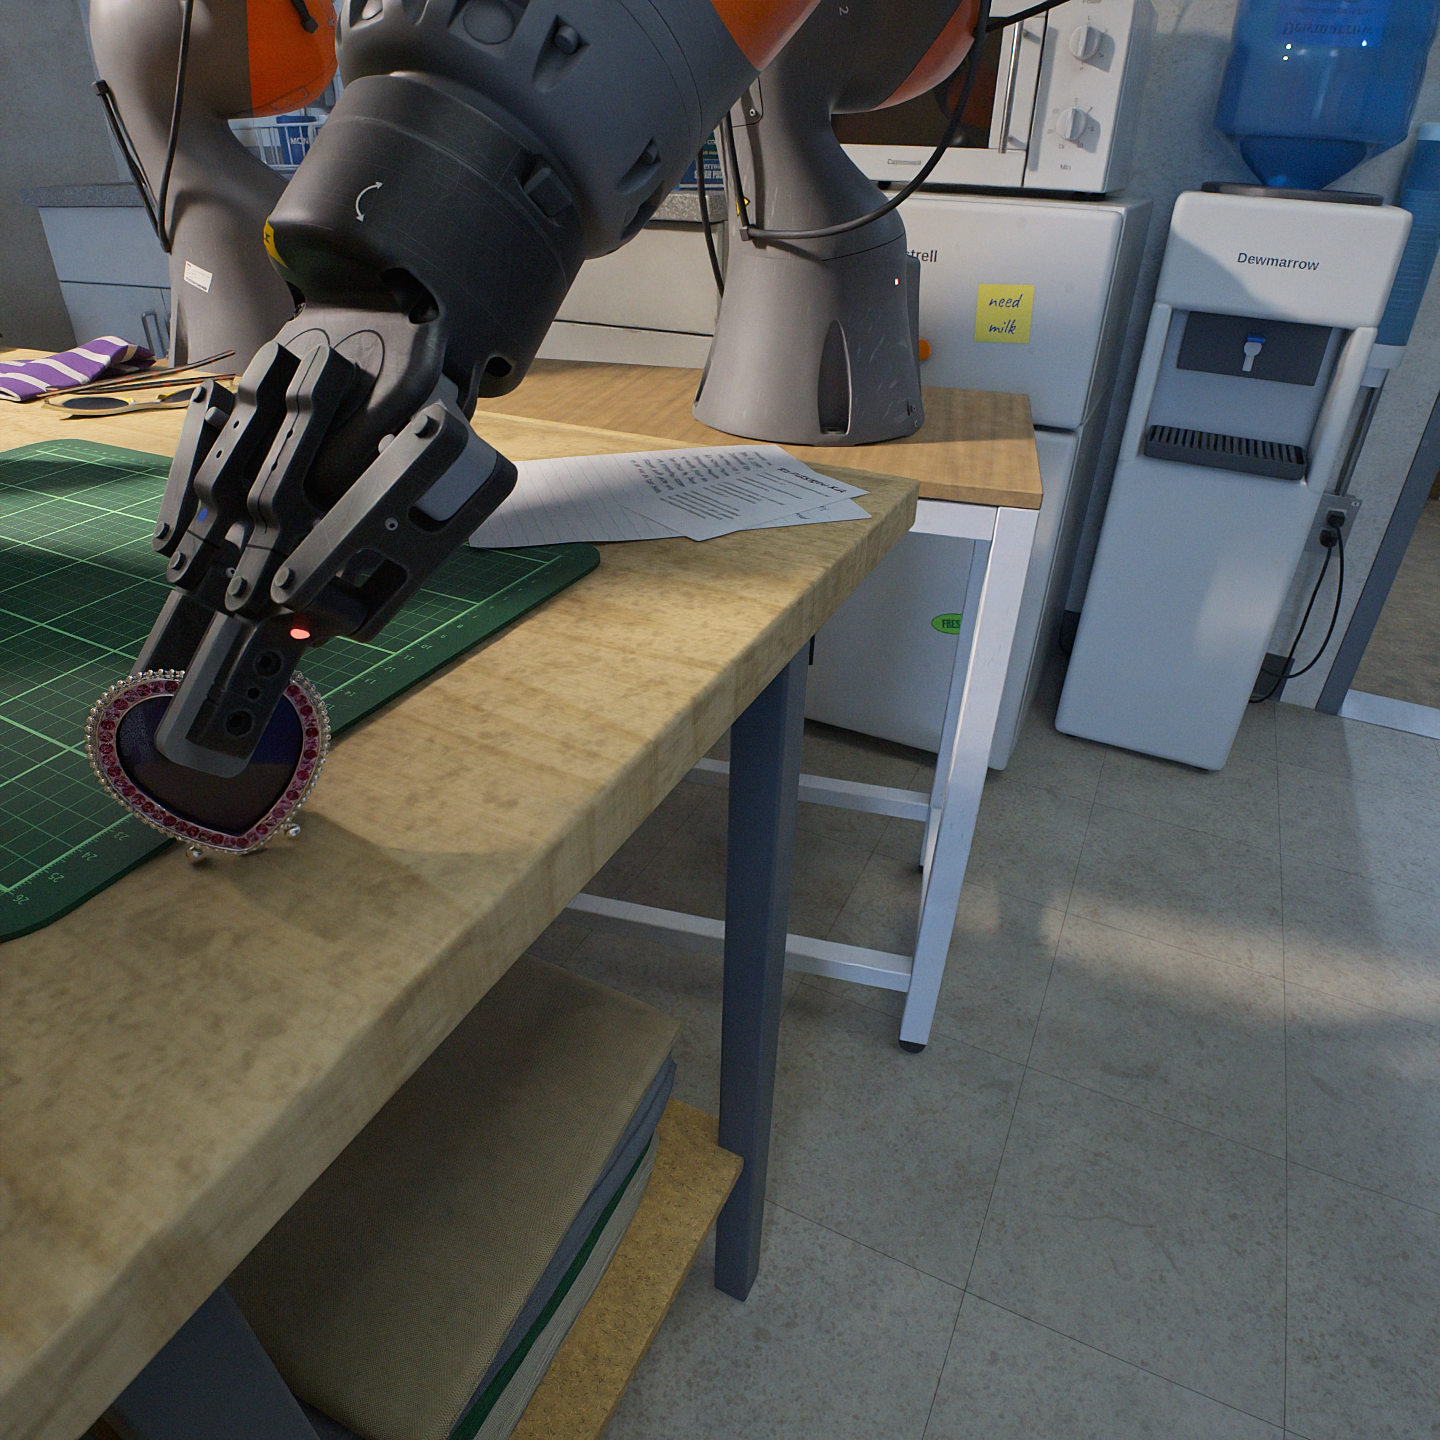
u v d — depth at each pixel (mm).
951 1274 921
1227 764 1709
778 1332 873
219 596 244
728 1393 826
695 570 429
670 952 1294
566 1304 620
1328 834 1535
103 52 855
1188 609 1544
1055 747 1749
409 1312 486
